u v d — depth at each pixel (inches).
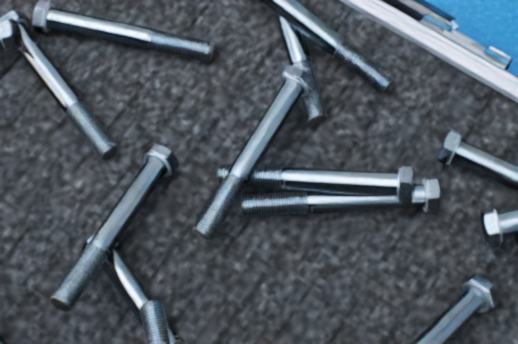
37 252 16.71
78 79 17.96
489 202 16.88
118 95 17.80
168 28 18.31
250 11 18.42
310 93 17.32
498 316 16.13
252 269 16.52
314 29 17.46
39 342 16.12
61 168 17.29
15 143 17.50
